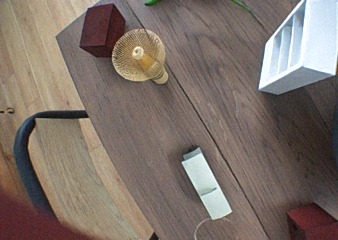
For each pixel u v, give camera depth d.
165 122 0.274
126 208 1.060
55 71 1.183
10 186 0.958
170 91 0.274
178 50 0.273
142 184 0.278
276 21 0.247
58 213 1.159
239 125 0.255
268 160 0.246
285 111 0.243
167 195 0.271
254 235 0.245
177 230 0.267
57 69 1.180
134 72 0.209
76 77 0.305
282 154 0.242
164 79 0.262
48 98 1.188
